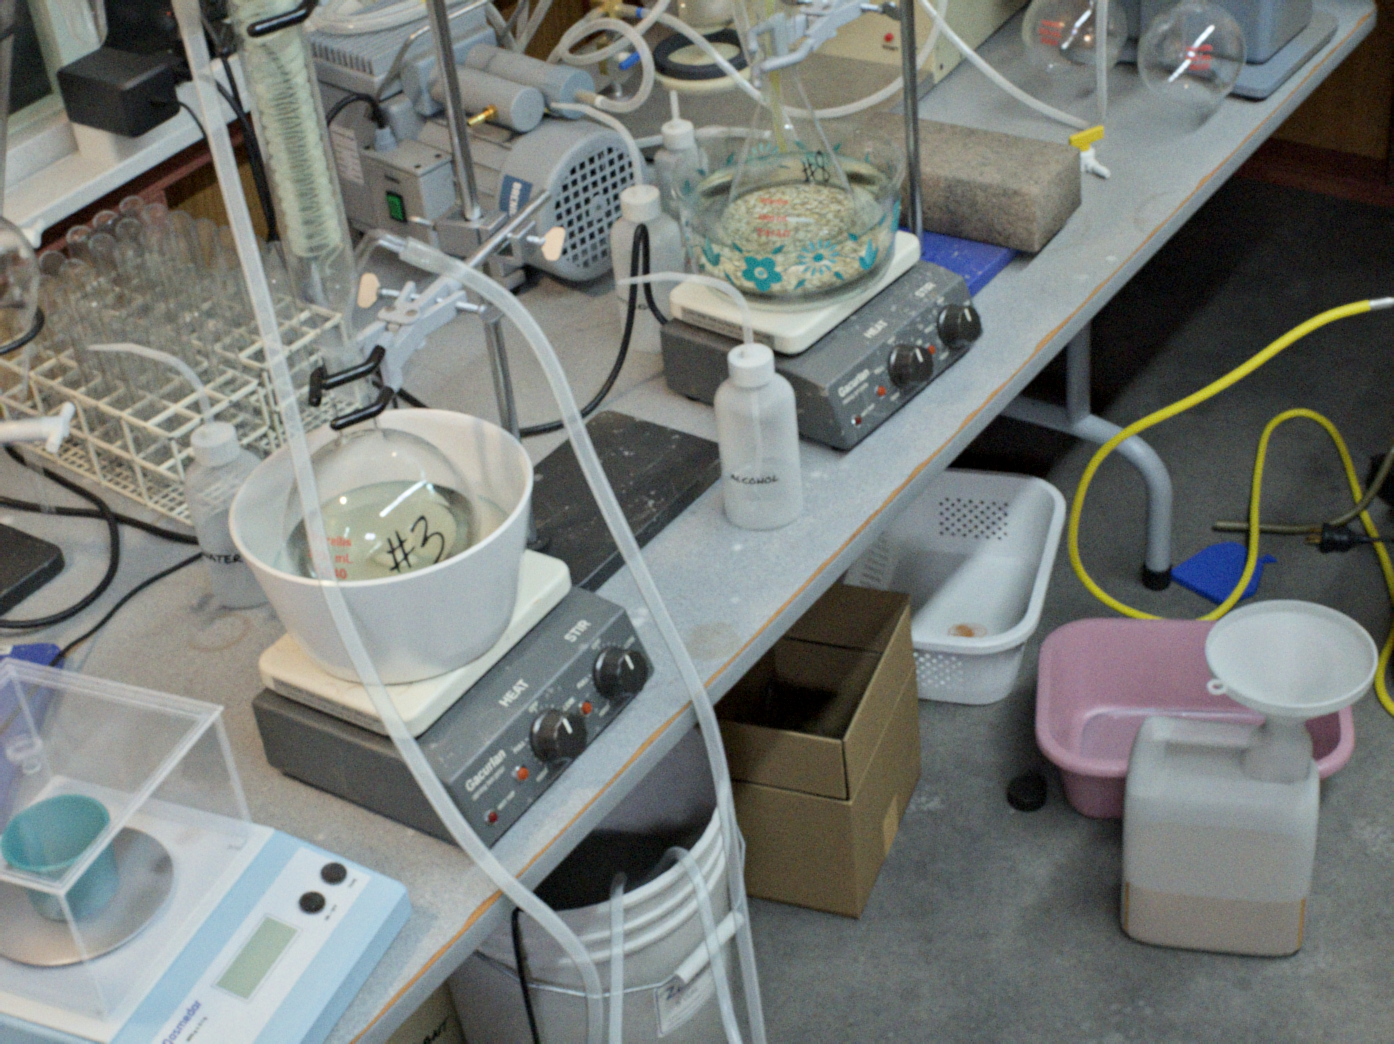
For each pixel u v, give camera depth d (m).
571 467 1.728
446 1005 2.158
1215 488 2.912
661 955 1.958
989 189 1.922
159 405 1.893
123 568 1.709
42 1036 1.249
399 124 1.976
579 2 2.659
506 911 1.388
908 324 1.773
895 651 2.334
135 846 1.352
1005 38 2.363
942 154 1.973
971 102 2.242
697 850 1.931
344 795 1.448
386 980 1.328
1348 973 2.214
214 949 1.292
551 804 1.443
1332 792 2.427
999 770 2.508
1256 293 3.308
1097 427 2.669
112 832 1.364
